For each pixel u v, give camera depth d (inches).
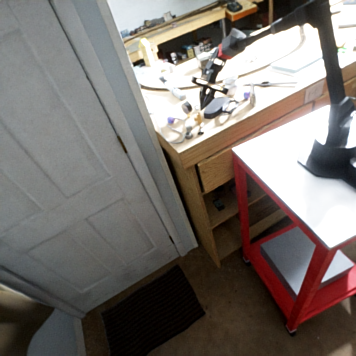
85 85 31.04
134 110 36.18
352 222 21.24
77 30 26.75
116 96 33.70
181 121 38.80
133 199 46.41
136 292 61.65
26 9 24.11
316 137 26.23
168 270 63.94
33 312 38.05
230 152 36.45
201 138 33.61
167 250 61.90
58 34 26.60
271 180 27.59
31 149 32.65
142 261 59.52
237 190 39.64
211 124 35.66
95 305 60.98
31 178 34.60
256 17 138.12
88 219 44.55
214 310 53.79
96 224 46.01
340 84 22.36
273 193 26.81
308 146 29.56
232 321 51.15
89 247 48.17
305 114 39.97
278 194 25.85
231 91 39.63
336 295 42.20
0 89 27.03
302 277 42.54
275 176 27.87
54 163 35.15
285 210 25.80
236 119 34.86
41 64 27.62
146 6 121.29
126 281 61.29
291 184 26.36
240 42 27.23
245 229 47.04
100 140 36.41
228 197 52.20
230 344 48.12
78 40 27.37
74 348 51.57
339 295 42.06
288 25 21.04
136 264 59.06
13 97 28.09
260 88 40.11
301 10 19.40
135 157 40.48
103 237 49.04
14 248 39.90
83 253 48.73
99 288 57.61
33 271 44.74
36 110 30.07
